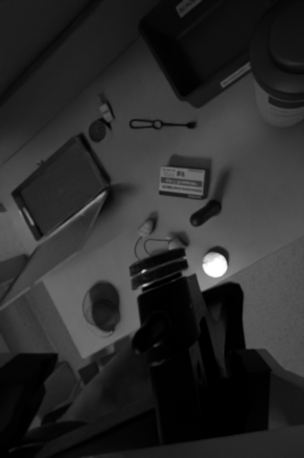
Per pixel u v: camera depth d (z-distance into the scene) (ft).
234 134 1.222
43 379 0.170
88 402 0.272
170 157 1.316
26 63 1.154
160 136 1.327
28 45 1.085
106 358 4.501
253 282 4.205
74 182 1.453
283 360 4.121
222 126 1.236
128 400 0.272
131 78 1.360
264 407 0.188
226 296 0.448
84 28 1.108
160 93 1.318
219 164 1.247
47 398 4.664
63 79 1.292
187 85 1.266
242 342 0.413
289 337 4.082
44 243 1.459
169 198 1.326
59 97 1.387
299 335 4.039
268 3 1.136
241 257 1.235
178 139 1.300
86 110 1.444
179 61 1.273
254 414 0.184
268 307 4.154
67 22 1.095
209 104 1.250
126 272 1.413
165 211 1.335
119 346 4.961
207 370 0.202
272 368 0.205
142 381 0.280
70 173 1.482
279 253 4.075
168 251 0.173
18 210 1.610
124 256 1.413
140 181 1.368
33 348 5.083
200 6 1.166
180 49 1.269
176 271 0.169
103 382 0.280
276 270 4.097
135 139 1.367
